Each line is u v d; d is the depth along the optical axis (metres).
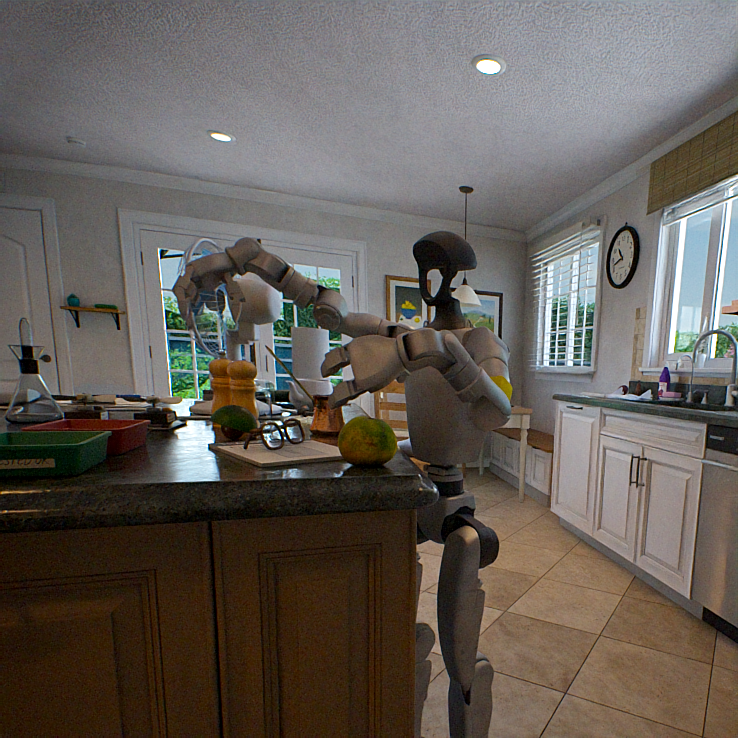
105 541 0.596
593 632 2.273
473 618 1.184
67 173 4.283
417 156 3.791
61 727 0.611
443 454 1.175
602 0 2.145
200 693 0.661
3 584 0.566
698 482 2.319
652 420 2.617
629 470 2.825
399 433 4.855
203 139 3.712
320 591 0.688
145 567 0.611
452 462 1.187
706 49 2.435
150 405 1.442
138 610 0.627
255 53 2.632
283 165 4.118
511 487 5.004
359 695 0.741
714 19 2.231
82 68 2.816
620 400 3.016
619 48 2.452
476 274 5.592
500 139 3.448
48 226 4.290
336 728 0.729
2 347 4.336
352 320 1.234
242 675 0.675
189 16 2.358
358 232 5.116
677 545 2.464
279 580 0.677
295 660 0.697
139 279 4.581
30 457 0.586
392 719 0.759
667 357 3.605
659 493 2.581
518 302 5.813
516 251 5.704
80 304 4.468
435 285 5.460
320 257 5.041
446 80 2.785
